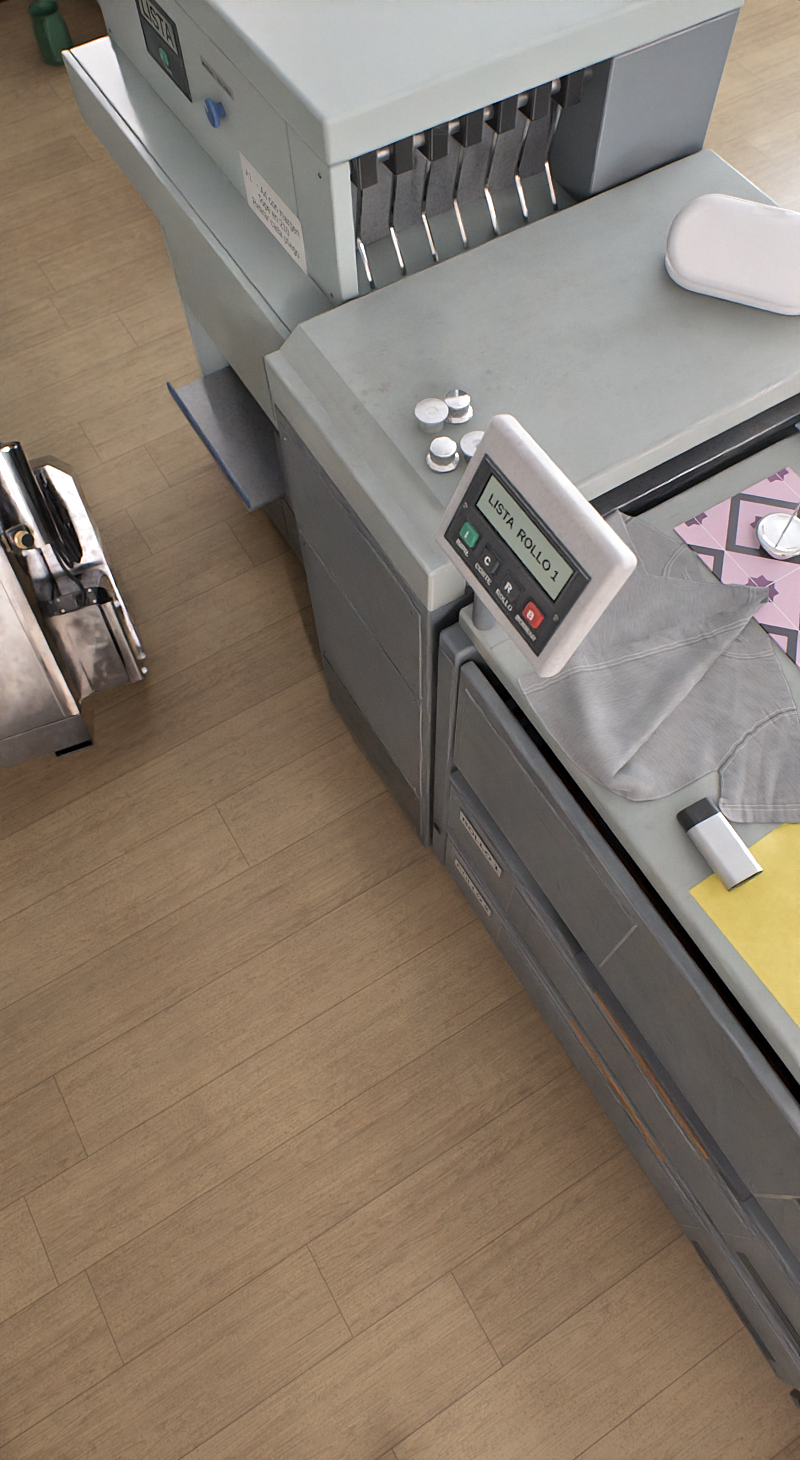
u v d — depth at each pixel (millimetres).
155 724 2337
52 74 3513
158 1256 1841
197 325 2277
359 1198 1879
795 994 1011
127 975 2075
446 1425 1717
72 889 2160
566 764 1153
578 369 1267
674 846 1084
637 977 1223
